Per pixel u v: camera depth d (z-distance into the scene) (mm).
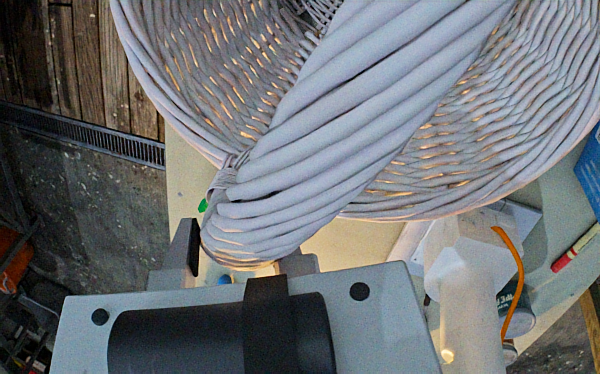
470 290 468
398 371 99
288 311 99
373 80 72
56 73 1600
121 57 1493
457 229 490
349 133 79
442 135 338
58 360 104
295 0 416
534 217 525
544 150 237
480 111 327
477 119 342
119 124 1710
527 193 514
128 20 241
